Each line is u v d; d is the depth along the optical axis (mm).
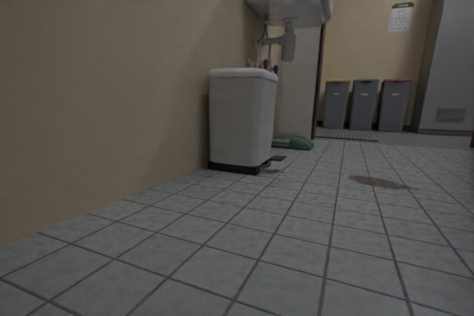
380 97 3067
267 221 567
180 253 435
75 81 525
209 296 339
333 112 3134
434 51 2623
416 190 819
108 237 479
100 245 451
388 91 2873
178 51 817
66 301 324
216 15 1007
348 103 3416
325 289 359
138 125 696
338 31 3326
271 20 1458
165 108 790
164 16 741
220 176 911
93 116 570
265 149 1002
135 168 703
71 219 546
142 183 734
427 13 2956
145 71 697
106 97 595
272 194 742
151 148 753
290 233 516
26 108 451
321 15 1280
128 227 519
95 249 438
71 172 538
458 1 2502
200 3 899
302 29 1920
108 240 468
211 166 996
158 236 488
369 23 3182
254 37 1389
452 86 2613
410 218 605
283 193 754
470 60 2532
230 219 572
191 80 901
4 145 429
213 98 934
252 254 439
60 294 336
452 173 1060
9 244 447
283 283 369
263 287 360
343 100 3069
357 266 414
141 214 582
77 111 535
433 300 347
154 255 427
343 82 3032
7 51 420
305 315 313
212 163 992
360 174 999
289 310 320
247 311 317
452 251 470
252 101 879
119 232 498
